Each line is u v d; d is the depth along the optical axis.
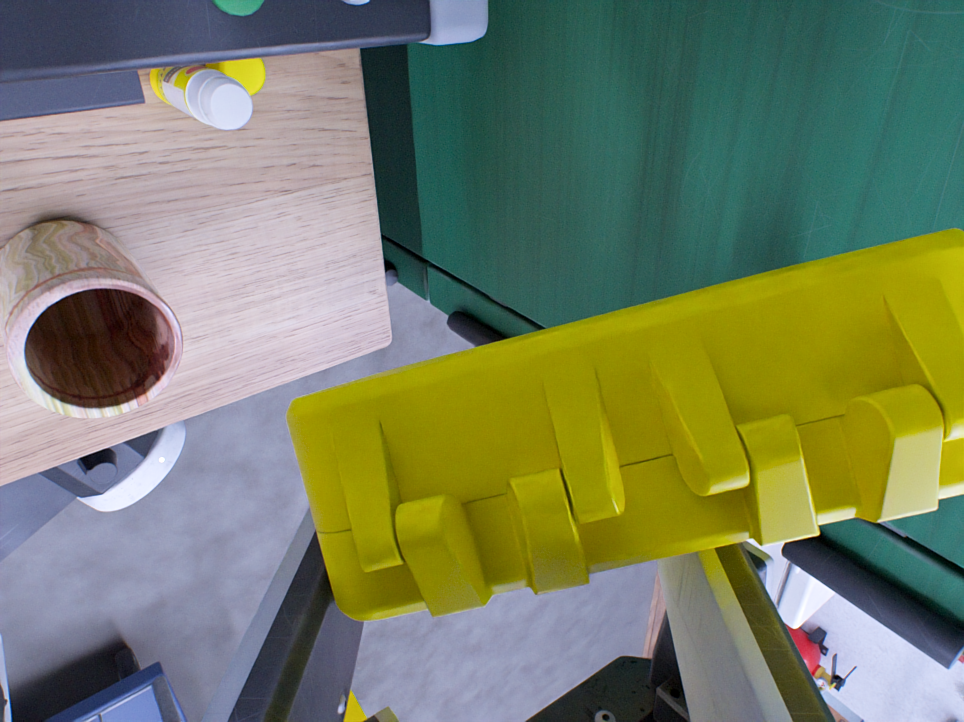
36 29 0.175
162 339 0.340
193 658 1.524
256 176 0.413
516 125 0.412
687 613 0.106
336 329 0.496
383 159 0.572
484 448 0.087
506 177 0.438
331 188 0.446
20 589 1.207
